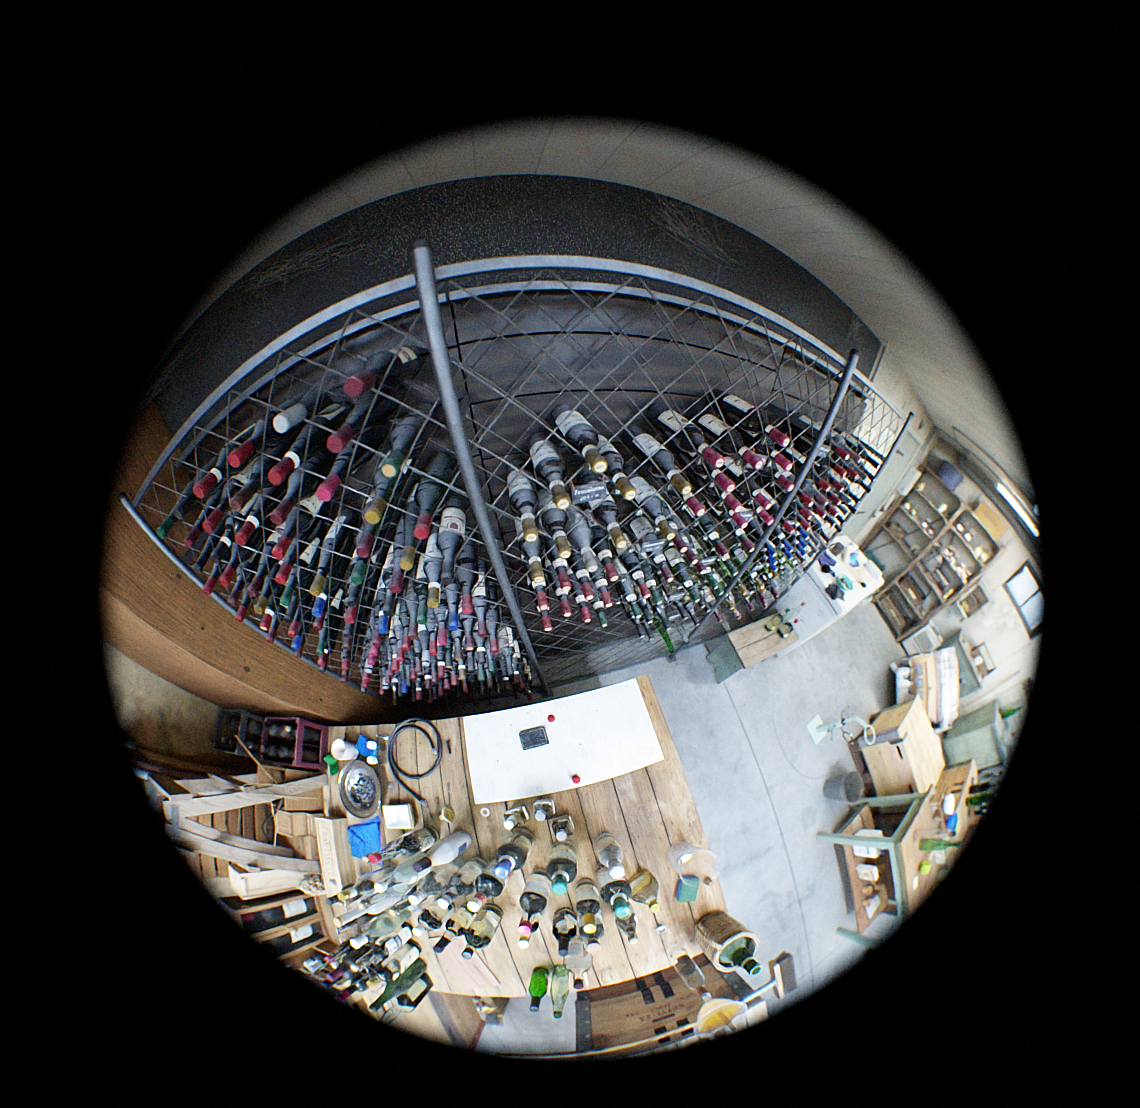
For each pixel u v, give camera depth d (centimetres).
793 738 137.1
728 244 22.3
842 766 111.6
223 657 34.7
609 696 91.4
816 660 173.7
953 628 95.3
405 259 19.8
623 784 72.0
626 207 17.4
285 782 42.2
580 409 58.1
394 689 121.1
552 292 33.0
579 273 32.1
